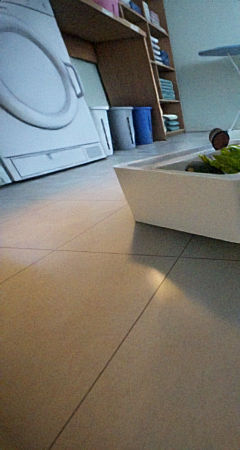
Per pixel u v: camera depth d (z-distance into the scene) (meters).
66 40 1.780
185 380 0.227
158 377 0.232
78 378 0.236
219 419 0.197
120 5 1.872
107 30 1.762
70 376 0.239
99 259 0.434
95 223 0.586
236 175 0.339
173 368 0.239
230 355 0.248
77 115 1.286
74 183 0.976
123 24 1.664
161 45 2.733
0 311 0.329
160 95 2.556
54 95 1.123
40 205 0.739
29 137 1.048
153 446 0.184
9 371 0.249
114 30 1.768
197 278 0.368
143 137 2.147
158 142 2.269
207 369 0.236
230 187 0.330
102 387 0.227
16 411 0.214
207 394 0.215
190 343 0.264
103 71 2.117
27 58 1.005
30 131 1.051
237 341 0.263
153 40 2.422
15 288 0.372
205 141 2.090
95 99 2.113
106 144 1.641
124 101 2.223
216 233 0.399
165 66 2.612
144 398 0.215
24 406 0.217
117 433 0.193
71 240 0.510
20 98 0.989
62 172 1.201
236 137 2.241
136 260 0.424
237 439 0.184
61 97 1.161
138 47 1.971
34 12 1.059
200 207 0.392
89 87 2.047
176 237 0.495
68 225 0.585
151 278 0.375
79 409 0.211
